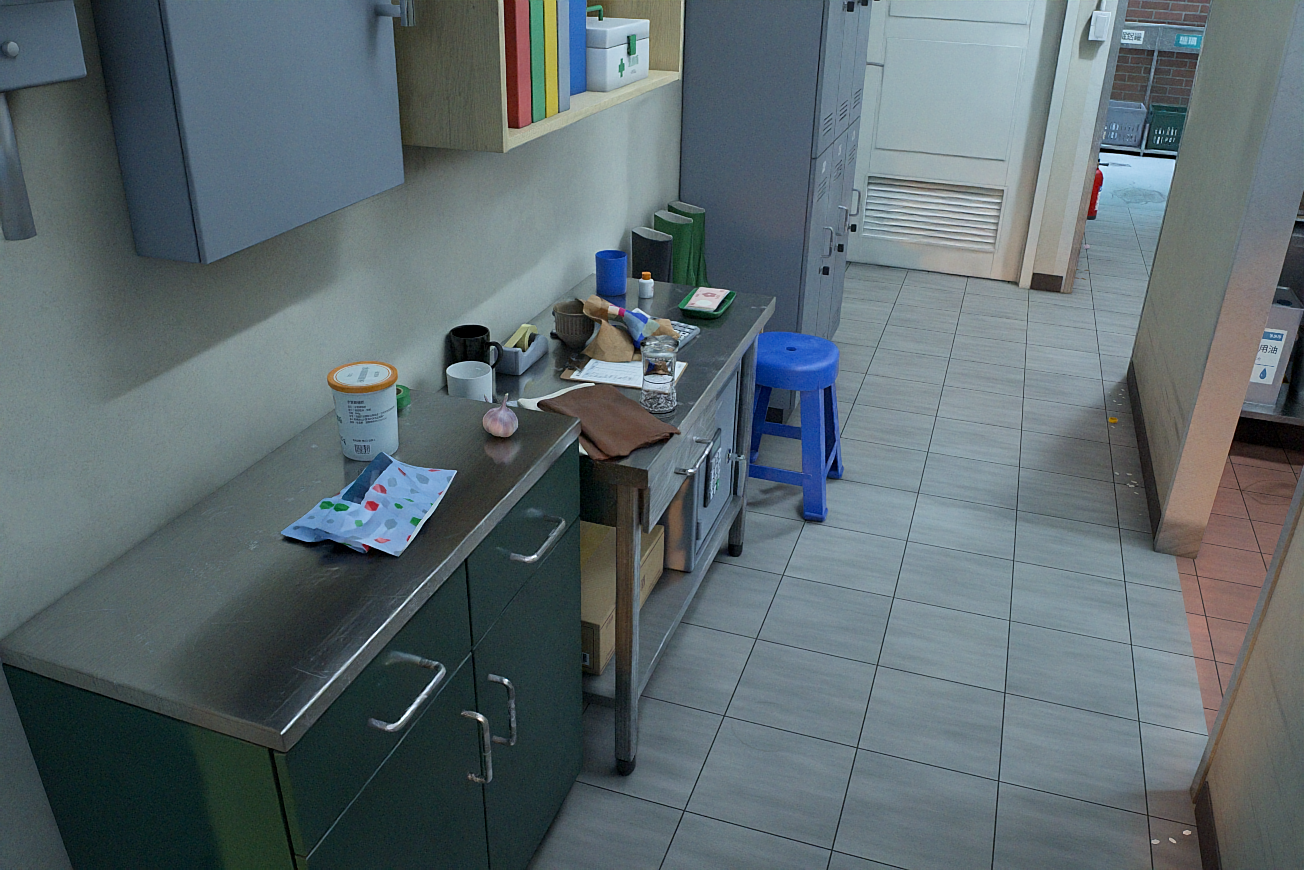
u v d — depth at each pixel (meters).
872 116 5.091
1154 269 3.906
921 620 2.679
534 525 1.615
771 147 3.228
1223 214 2.836
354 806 1.221
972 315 4.761
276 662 1.148
